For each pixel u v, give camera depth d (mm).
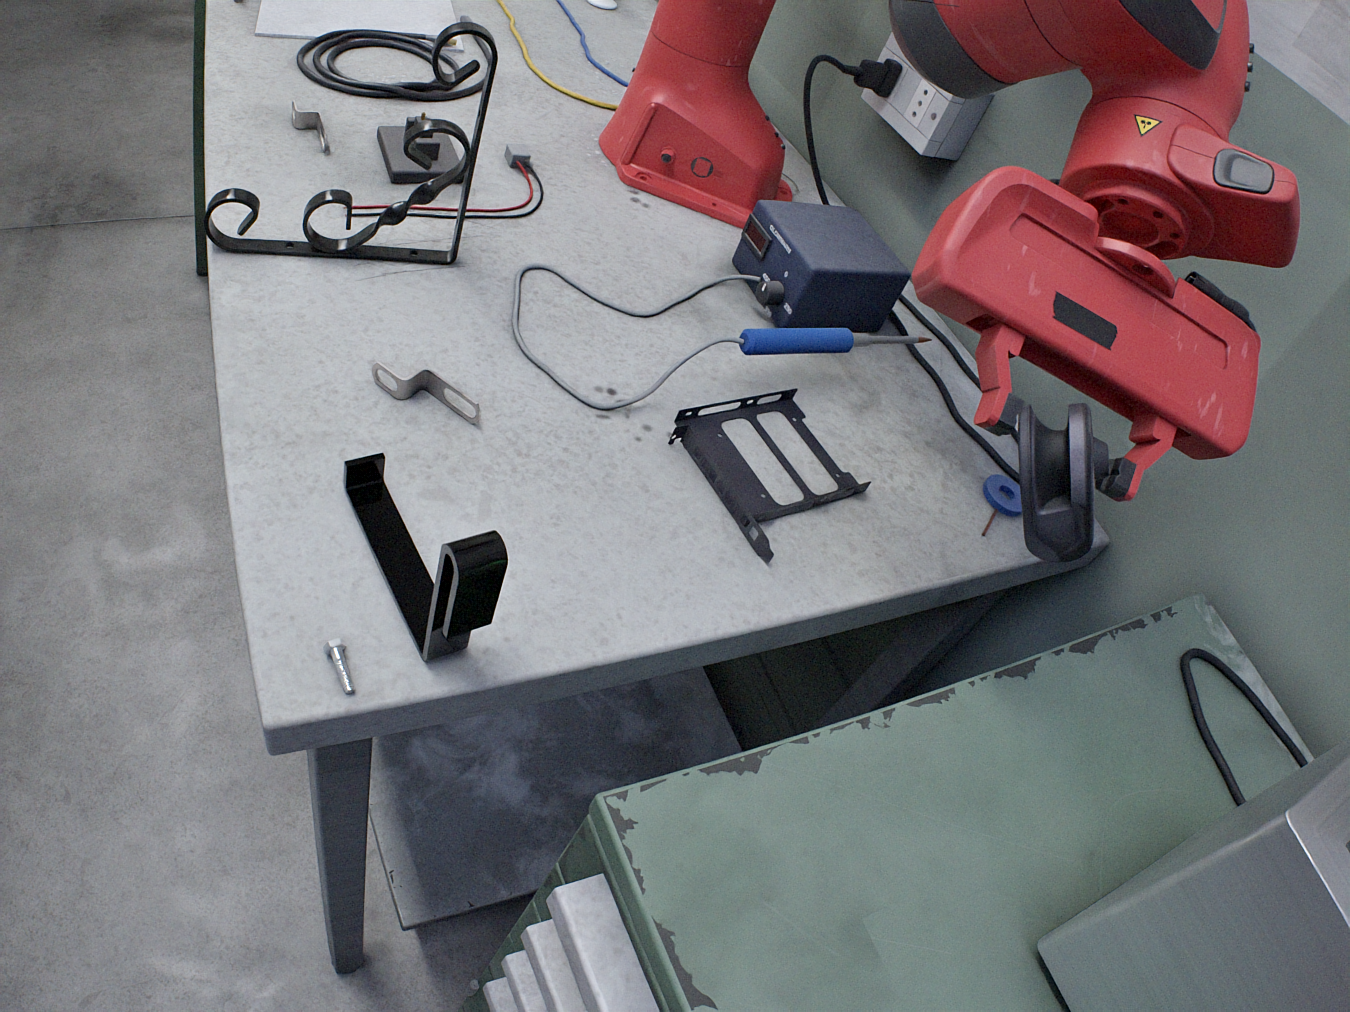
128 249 1855
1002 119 801
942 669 975
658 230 845
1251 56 569
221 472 1562
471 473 577
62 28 2424
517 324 682
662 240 835
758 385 733
